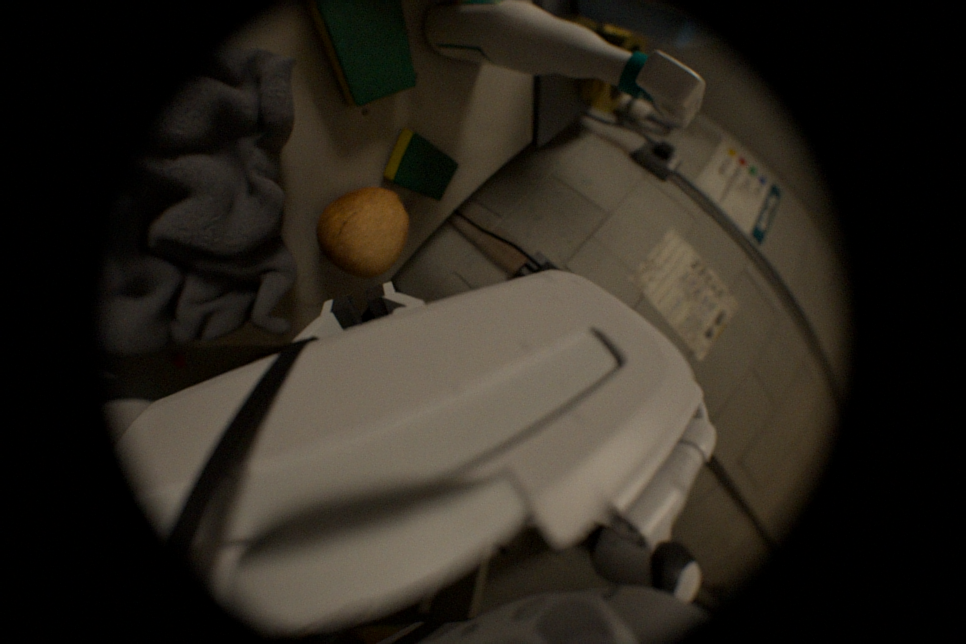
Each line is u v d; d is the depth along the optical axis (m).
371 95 0.120
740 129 0.287
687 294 0.373
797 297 0.267
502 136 0.301
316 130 0.130
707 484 0.312
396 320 0.060
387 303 0.090
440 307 0.064
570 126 0.464
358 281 0.341
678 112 0.073
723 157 0.333
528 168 0.486
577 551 0.378
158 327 0.080
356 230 0.175
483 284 0.493
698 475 0.324
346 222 0.170
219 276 0.124
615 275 0.421
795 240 0.266
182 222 0.069
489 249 0.496
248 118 0.072
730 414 0.318
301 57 0.073
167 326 0.091
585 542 0.377
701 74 0.253
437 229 0.534
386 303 0.090
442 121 0.213
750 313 0.320
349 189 0.207
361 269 0.205
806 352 0.250
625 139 0.423
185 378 0.202
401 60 0.106
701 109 0.344
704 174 0.354
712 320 0.351
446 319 0.060
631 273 0.412
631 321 0.056
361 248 0.185
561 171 0.465
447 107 0.199
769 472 0.250
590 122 0.450
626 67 0.073
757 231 0.308
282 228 0.176
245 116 0.070
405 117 0.179
